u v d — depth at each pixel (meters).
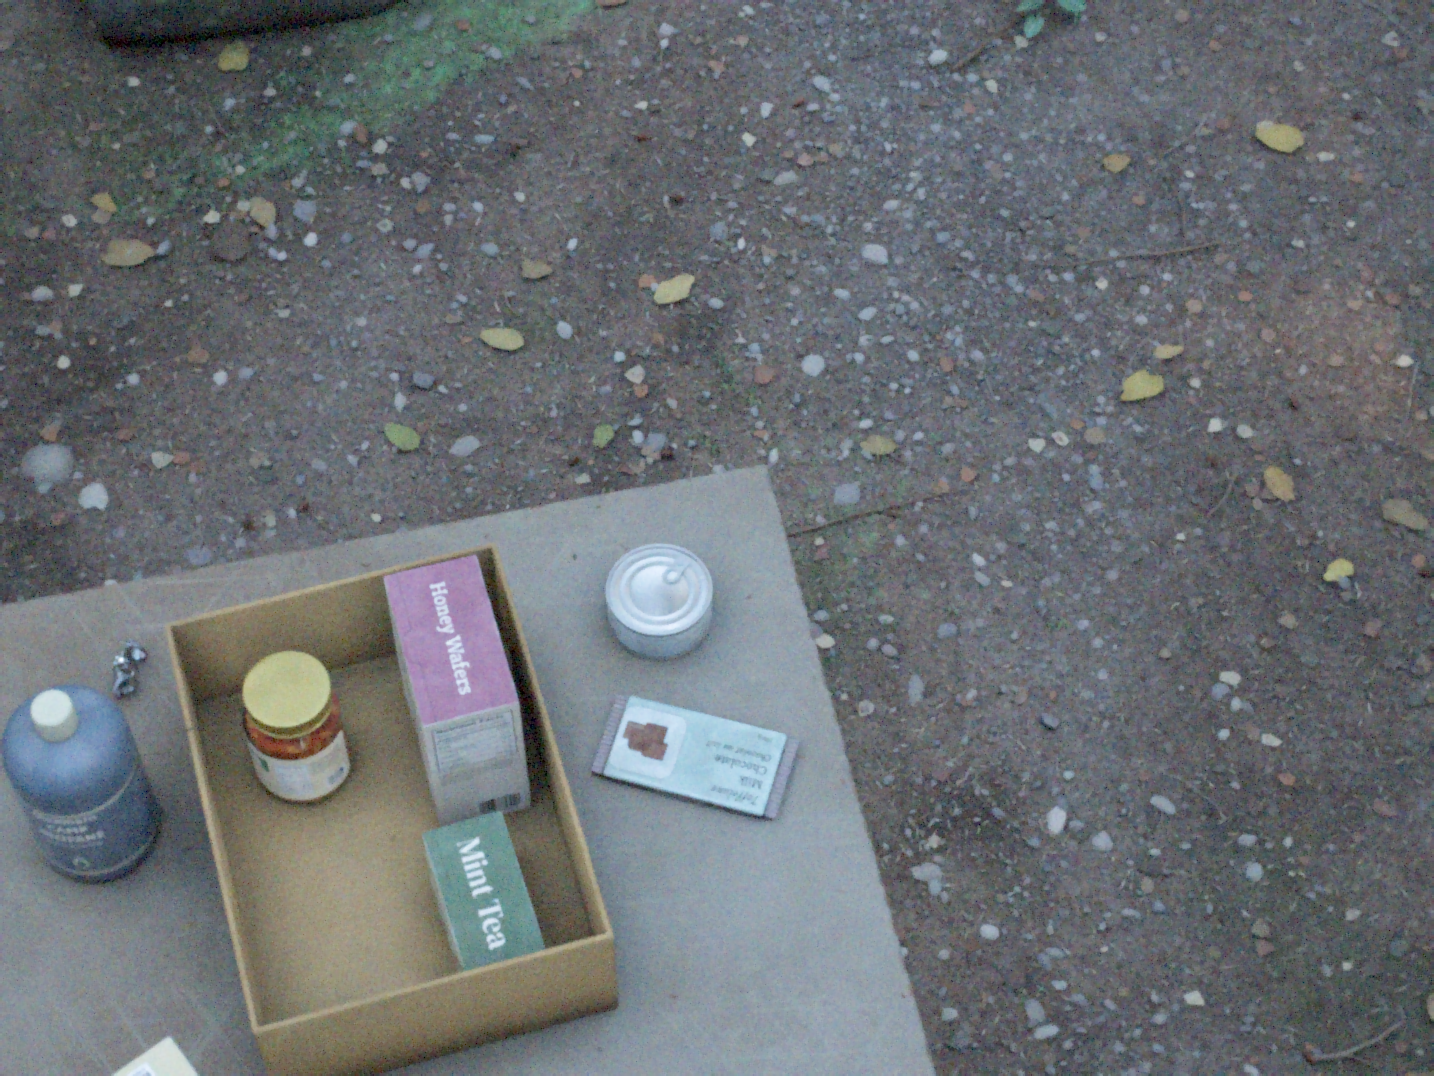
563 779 2.144
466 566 2.196
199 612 2.380
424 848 2.253
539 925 2.215
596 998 2.154
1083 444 3.627
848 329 3.734
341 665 2.339
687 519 2.427
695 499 2.438
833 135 3.916
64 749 2.114
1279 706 3.414
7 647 2.363
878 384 3.682
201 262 3.798
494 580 2.300
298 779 2.229
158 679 2.345
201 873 2.248
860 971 2.197
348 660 2.336
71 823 2.152
